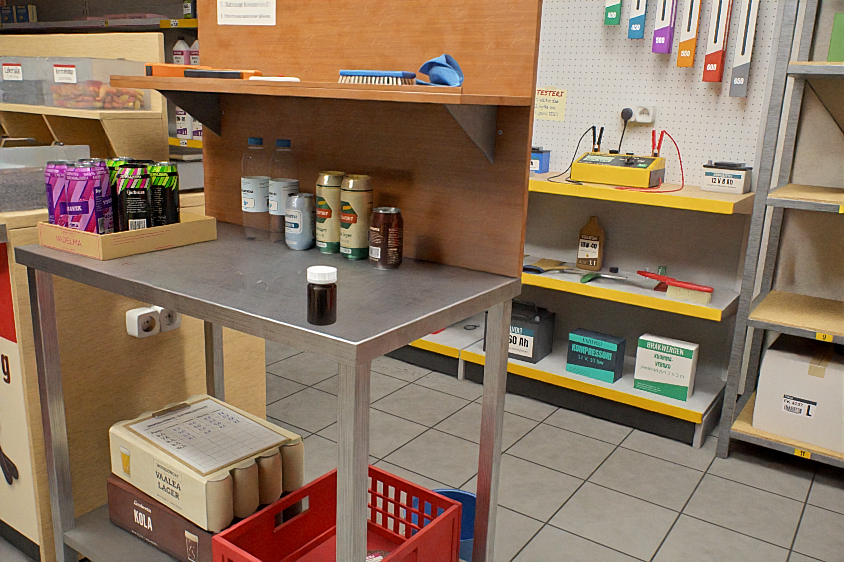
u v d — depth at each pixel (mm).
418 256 1496
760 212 2285
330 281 1041
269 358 3252
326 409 2758
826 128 2528
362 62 1485
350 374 1023
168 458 1504
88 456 1774
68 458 1601
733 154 2683
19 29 4910
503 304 1372
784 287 2700
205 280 1272
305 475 2282
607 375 2758
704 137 2729
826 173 2554
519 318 2919
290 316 1092
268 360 3228
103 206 1518
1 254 1564
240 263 1404
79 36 1910
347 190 1428
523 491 2241
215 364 1909
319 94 1251
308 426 2614
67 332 1672
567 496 2223
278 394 2875
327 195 1477
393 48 1436
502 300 1335
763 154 2249
